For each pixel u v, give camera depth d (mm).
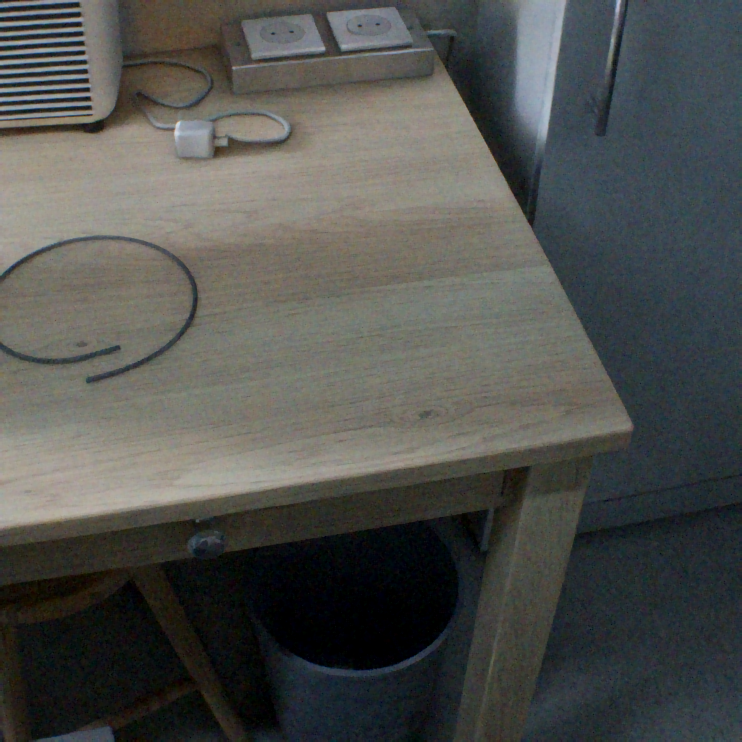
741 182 1408
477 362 1029
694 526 1861
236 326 1051
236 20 1384
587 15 1196
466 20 1456
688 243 1459
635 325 1541
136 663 1654
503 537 1124
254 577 1433
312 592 1588
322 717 1423
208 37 1391
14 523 888
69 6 1137
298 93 1325
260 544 1035
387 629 1643
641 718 1615
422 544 1496
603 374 1023
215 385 999
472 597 1756
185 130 1204
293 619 1595
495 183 1214
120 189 1189
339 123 1283
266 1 1376
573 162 1329
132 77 1343
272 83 1320
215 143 1217
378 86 1340
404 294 1088
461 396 999
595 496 1786
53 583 1209
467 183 1213
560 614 1738
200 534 961
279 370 1014
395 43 1329
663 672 1669
